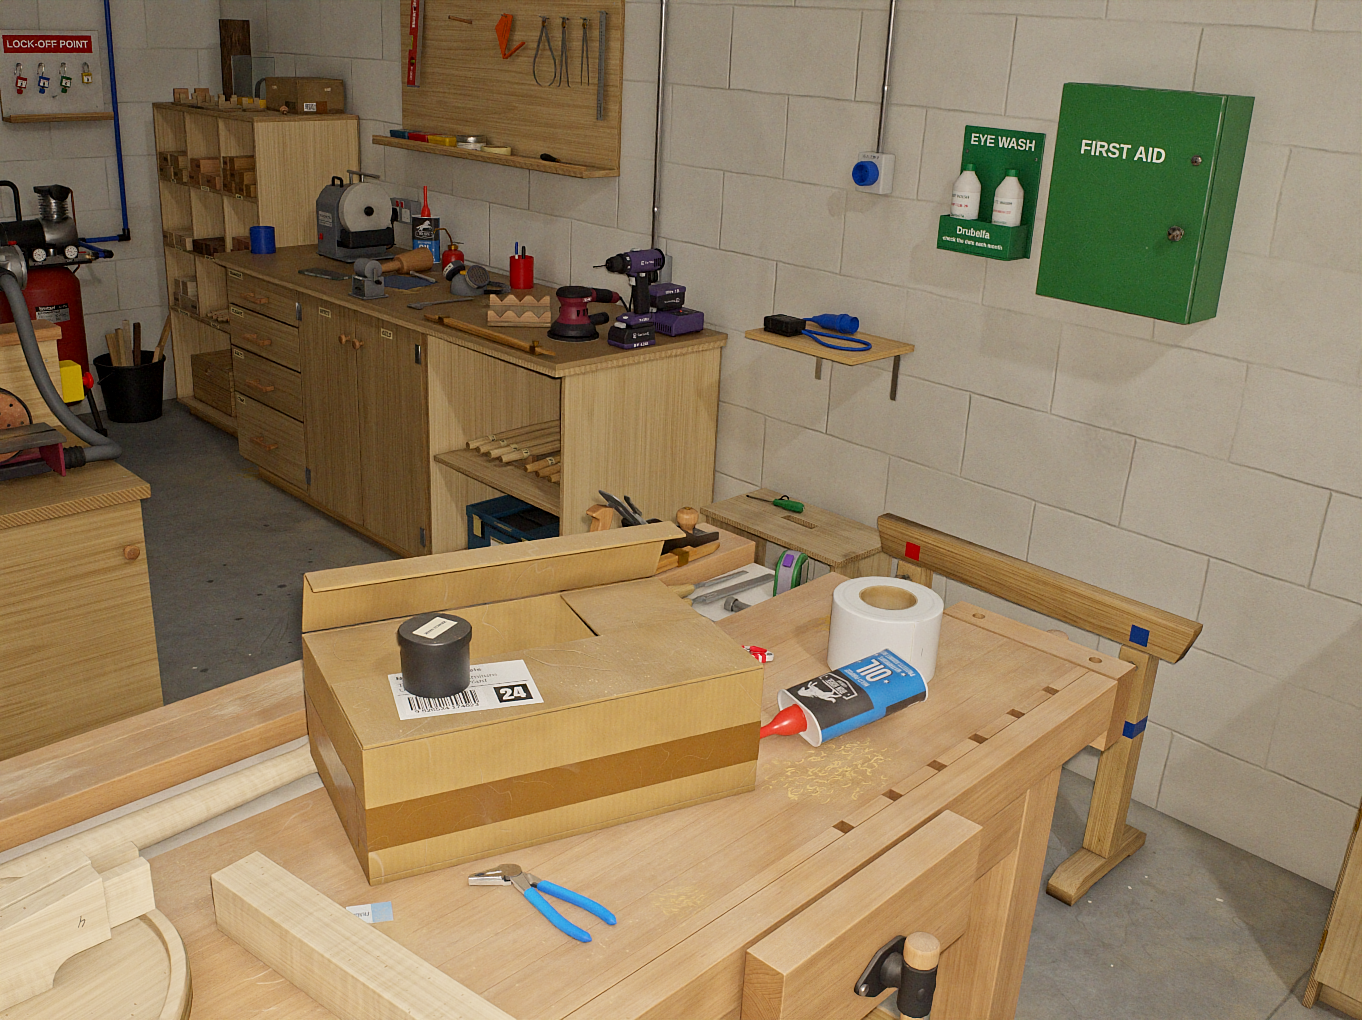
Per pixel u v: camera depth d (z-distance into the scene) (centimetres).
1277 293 261.7
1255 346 267.4
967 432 324.9
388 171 488.2
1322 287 254.9
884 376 340.0
